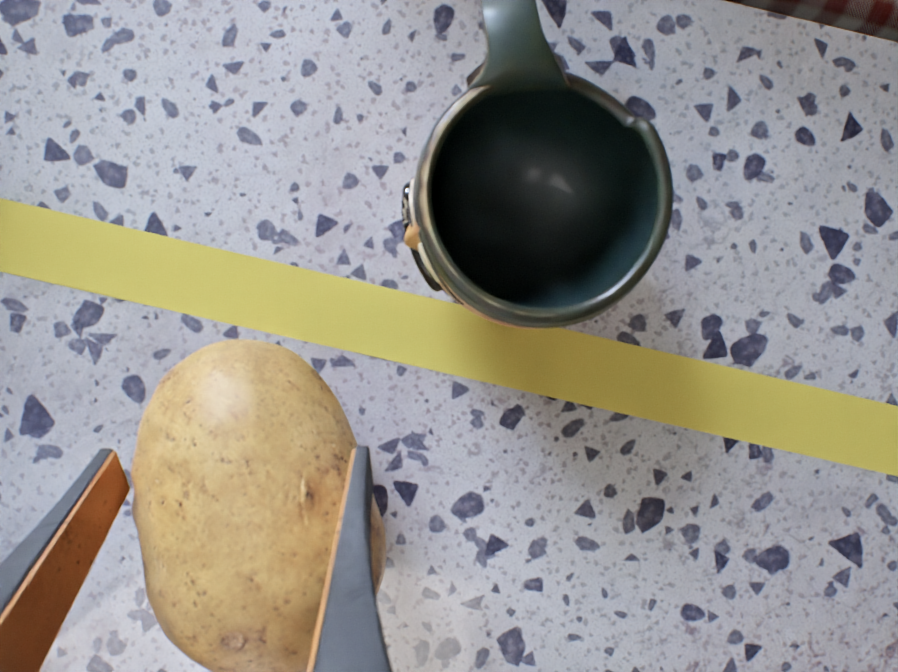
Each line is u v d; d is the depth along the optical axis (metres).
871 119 0.253
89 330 0.248
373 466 0.252
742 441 0.256
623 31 0.249
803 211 0.253
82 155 0.245
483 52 0.248
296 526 0.186
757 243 0.253
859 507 0.258
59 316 0.247
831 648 0.260
